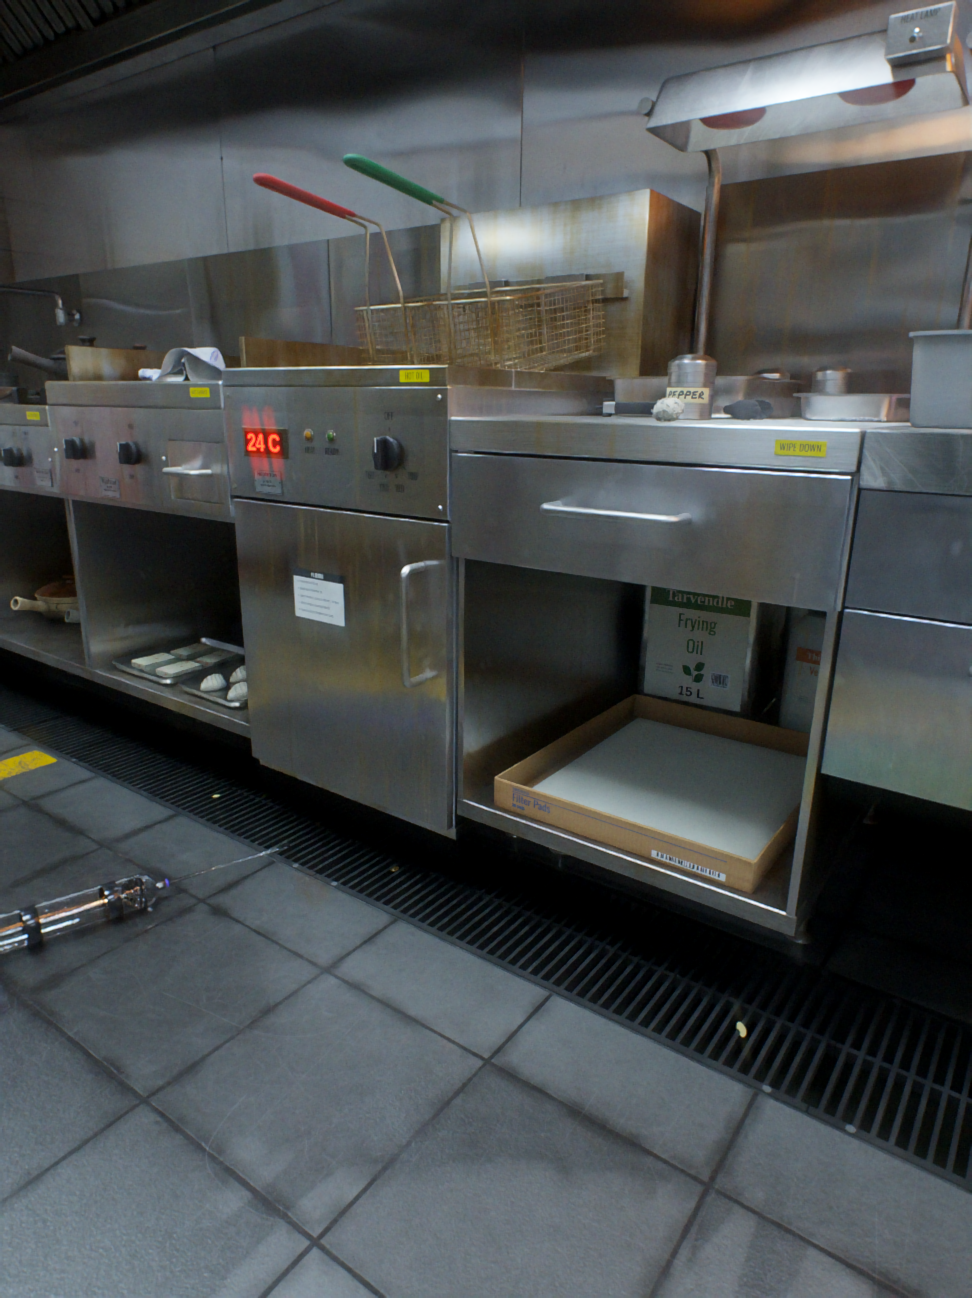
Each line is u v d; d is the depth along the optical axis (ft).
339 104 7.624
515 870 5.016
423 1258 2.717
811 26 5.331
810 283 5.326
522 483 3.676
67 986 3.944
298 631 4.796
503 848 5.219
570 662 5.123
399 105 7.253
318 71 7.679
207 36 8.139
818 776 3.305
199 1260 2.701
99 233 10.145
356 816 5.597
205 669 6.288
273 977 4.026
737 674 5.305
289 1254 2.724
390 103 7.302
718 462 3.141
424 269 7.035
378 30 7.208
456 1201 2.913
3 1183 2.955
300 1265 2.690
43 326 10.649
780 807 4.320
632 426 3.310
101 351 6.033
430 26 6.908
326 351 5.284
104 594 6.389
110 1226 2.807
